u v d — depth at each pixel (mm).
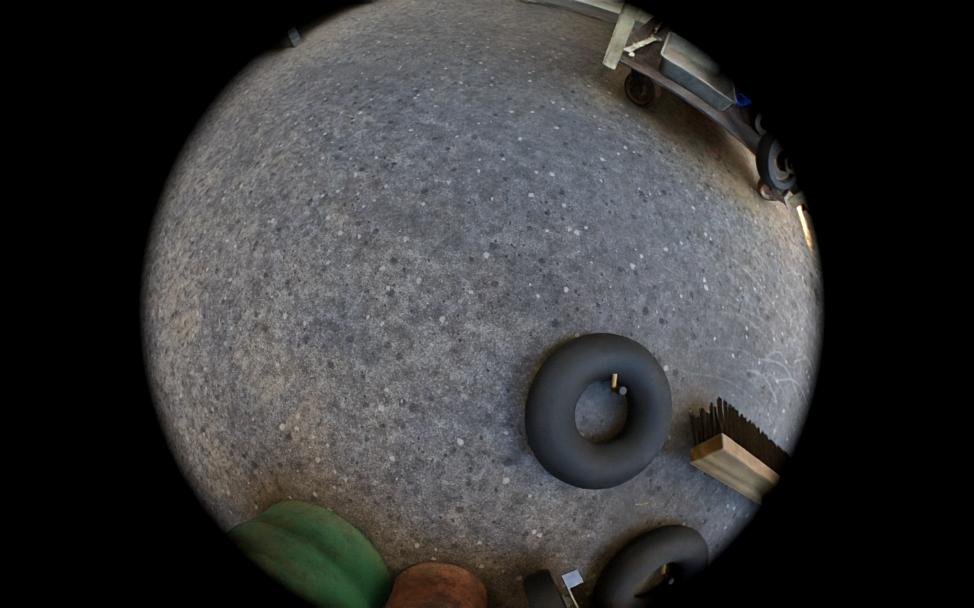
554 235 453
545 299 428
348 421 379
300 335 406
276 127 520
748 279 450
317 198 465
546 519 351
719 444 280
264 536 220
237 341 399
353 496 352
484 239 448
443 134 502
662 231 464
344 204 461
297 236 446
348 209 459
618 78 584
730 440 283
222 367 387
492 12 675
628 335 418
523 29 639
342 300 421
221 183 482
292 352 399
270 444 362
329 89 551
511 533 345
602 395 396
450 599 247
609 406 392
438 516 350
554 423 323
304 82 567
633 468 309
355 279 429
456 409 388
